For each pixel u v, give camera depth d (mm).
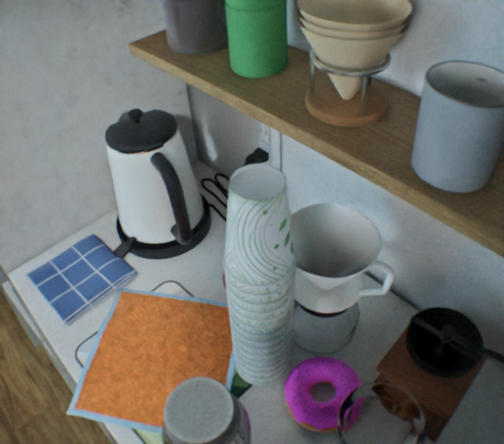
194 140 978
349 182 690
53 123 730
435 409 511
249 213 414
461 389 520
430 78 380
